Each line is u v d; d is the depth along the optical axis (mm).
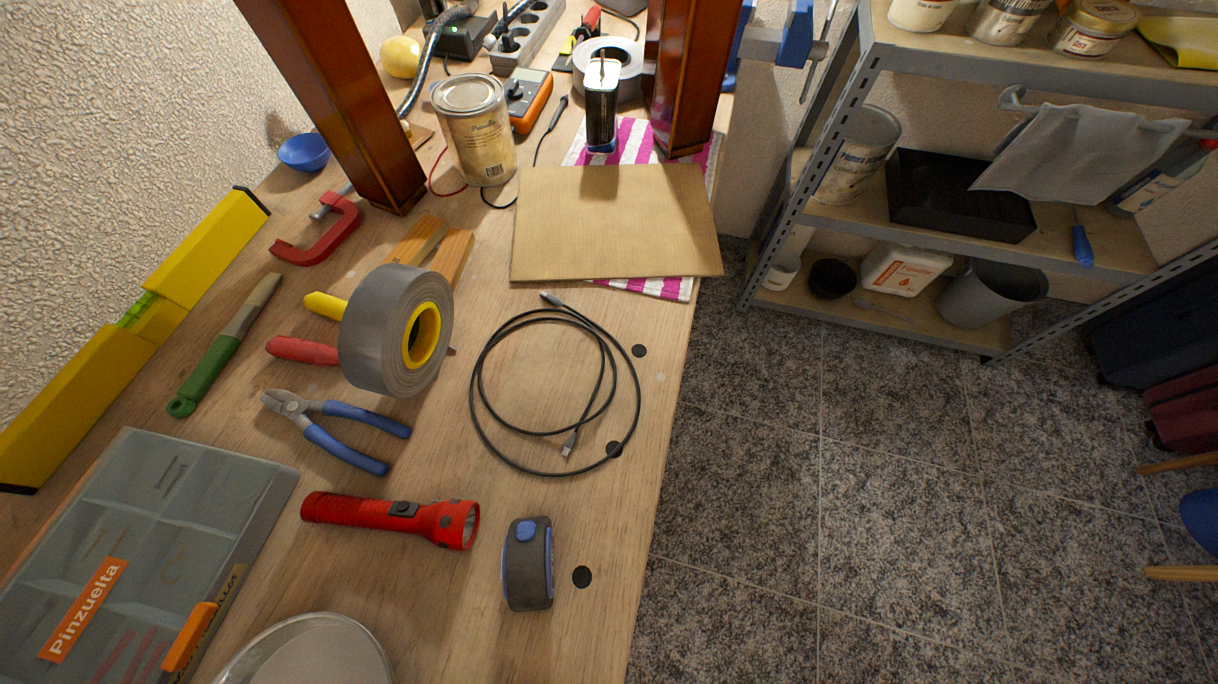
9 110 410
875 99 1105
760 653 1056
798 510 1219
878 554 1162
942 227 1063
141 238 533
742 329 1519
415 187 598
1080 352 1462
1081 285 1415
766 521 1206
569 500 416
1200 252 919
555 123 702
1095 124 722
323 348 479
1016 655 1050
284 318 525
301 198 629
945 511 1214
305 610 373
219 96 582
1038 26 786
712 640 1070
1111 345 1351
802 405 1376
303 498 419
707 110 596
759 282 1384
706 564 1154
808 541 1179
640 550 394
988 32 746
